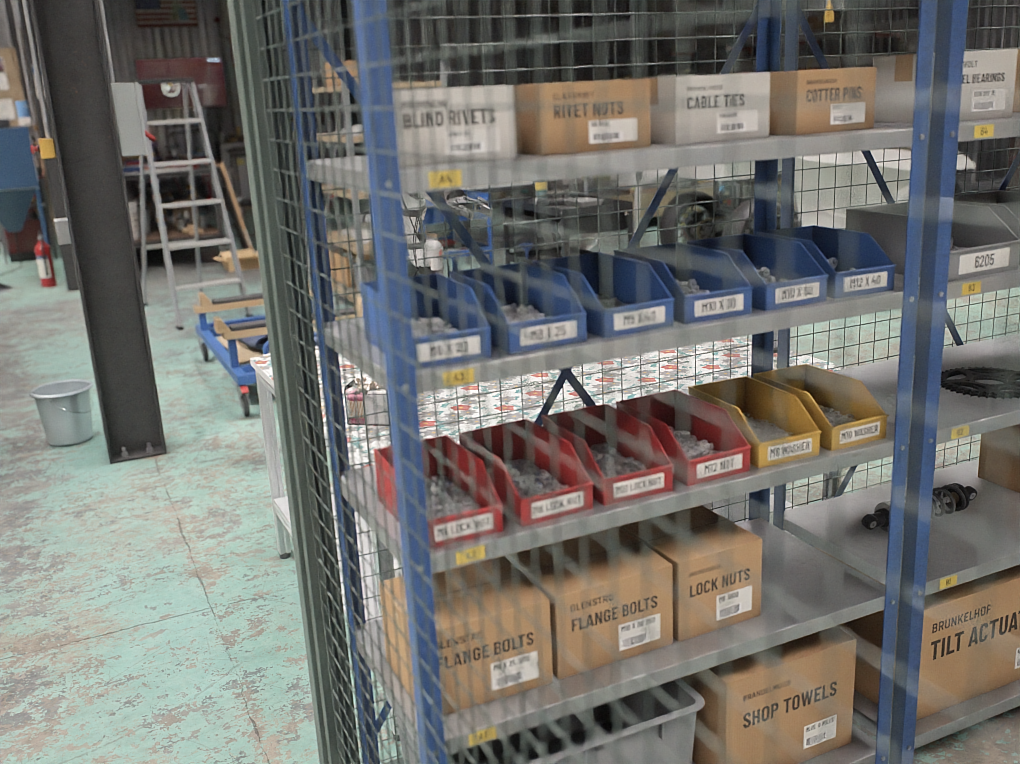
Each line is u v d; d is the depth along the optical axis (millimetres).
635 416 1933
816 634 2168
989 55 1943
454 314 1703
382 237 1243
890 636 2105
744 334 1757
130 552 3637
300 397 1893
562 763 1870
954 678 2303
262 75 1710
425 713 1653
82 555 3633
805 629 1996
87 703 2724
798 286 564
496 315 1616
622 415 1919
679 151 1614
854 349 5796
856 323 6390
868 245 1950
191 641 3012
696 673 2109
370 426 2593
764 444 1862
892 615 2092
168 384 5810
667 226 8406
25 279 9757
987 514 2424
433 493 1772
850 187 512
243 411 5123
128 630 3094
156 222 10614
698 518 2081
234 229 12778
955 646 2277
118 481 4337
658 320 1700
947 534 2331
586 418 828
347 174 1547
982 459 2621
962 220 2141
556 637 1815
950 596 2255
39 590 3384
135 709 2686
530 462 940
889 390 2292
